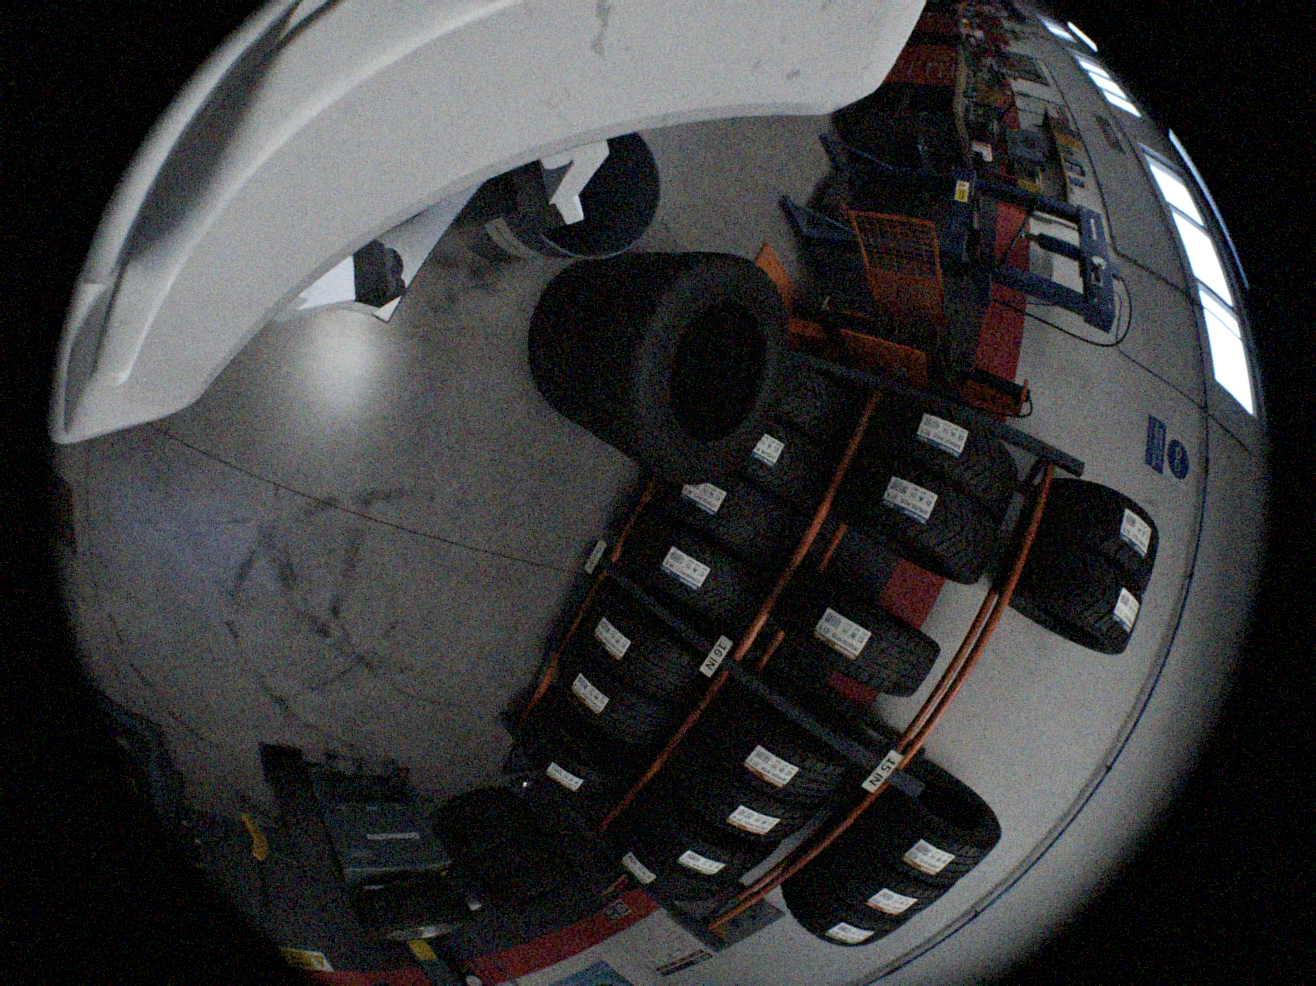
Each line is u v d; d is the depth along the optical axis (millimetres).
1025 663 1038
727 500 1417
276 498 831
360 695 1203
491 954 902
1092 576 605
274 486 818
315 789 925
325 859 580
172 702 448
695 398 1507
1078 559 662
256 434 735
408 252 269
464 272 1026
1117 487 927
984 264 1187
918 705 1272
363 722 1234
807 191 1878
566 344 1049
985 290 1312
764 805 972
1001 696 1055
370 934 432
